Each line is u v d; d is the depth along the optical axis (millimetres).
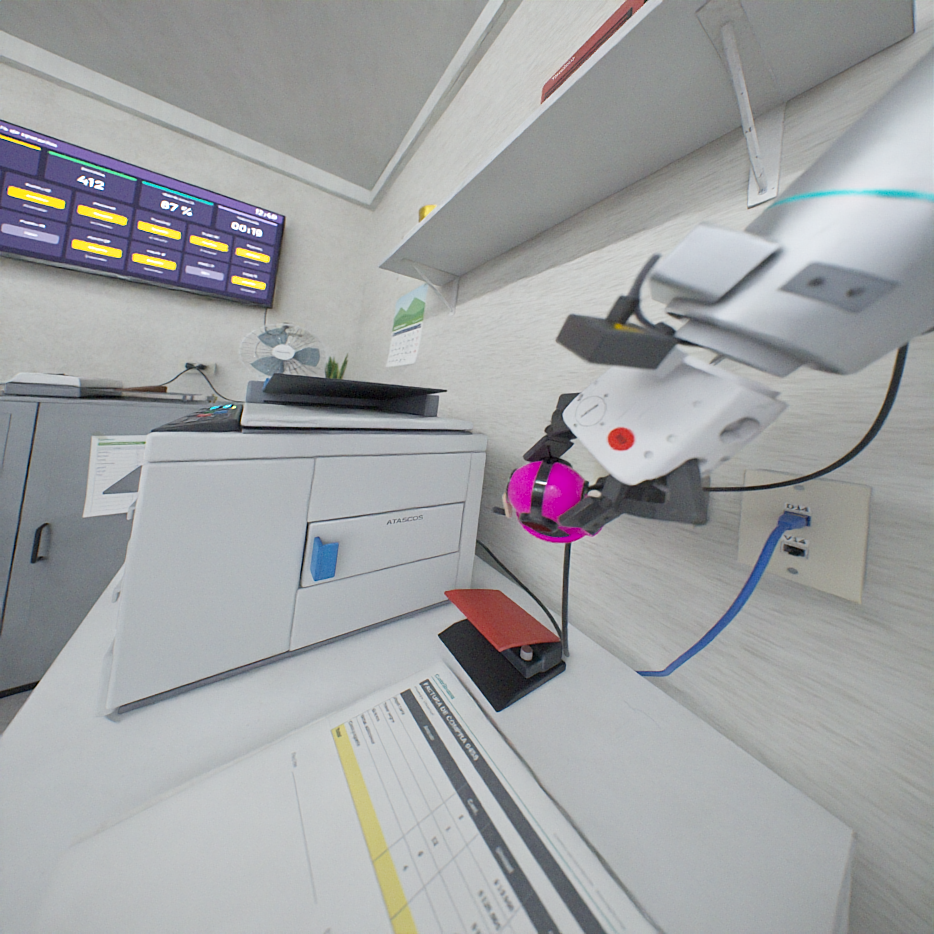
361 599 392
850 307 127
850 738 259
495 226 613
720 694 327
